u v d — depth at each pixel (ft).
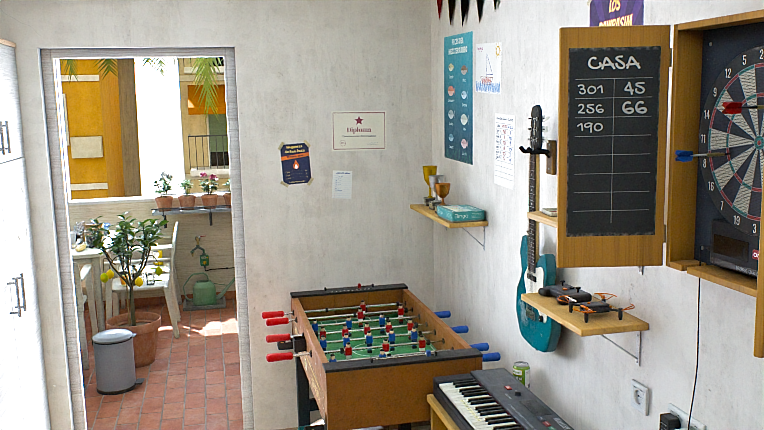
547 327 8.458
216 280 23.227
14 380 10.391
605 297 7.291
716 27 5.623
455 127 11.953
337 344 11.609
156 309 22.358
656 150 6.006
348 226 13.120
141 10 11.861
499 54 10.014
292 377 13.280
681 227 6.074
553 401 8.999
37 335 11.862
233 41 12.243
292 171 12.759
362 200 13.111
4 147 10.035
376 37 12.761
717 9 5.753
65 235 12.262
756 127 5.196
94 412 14.936
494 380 9.051
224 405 15.128
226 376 16.753
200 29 12.101
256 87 12.429
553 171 8.554
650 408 6.967
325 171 12.890
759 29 5.279
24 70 11.603
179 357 18.065
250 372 13.290
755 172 5.231
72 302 12.437
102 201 22.116
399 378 9.390
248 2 12.209
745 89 5.280
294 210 12.865
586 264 6.158
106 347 15.642
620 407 7.491
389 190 13.195
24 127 11.718
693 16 6.038
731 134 5.448
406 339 11.771
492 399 8.538
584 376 8.196
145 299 22.799
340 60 12.679
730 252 5.546
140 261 17.257
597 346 7.876
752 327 5.576
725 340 5.882
